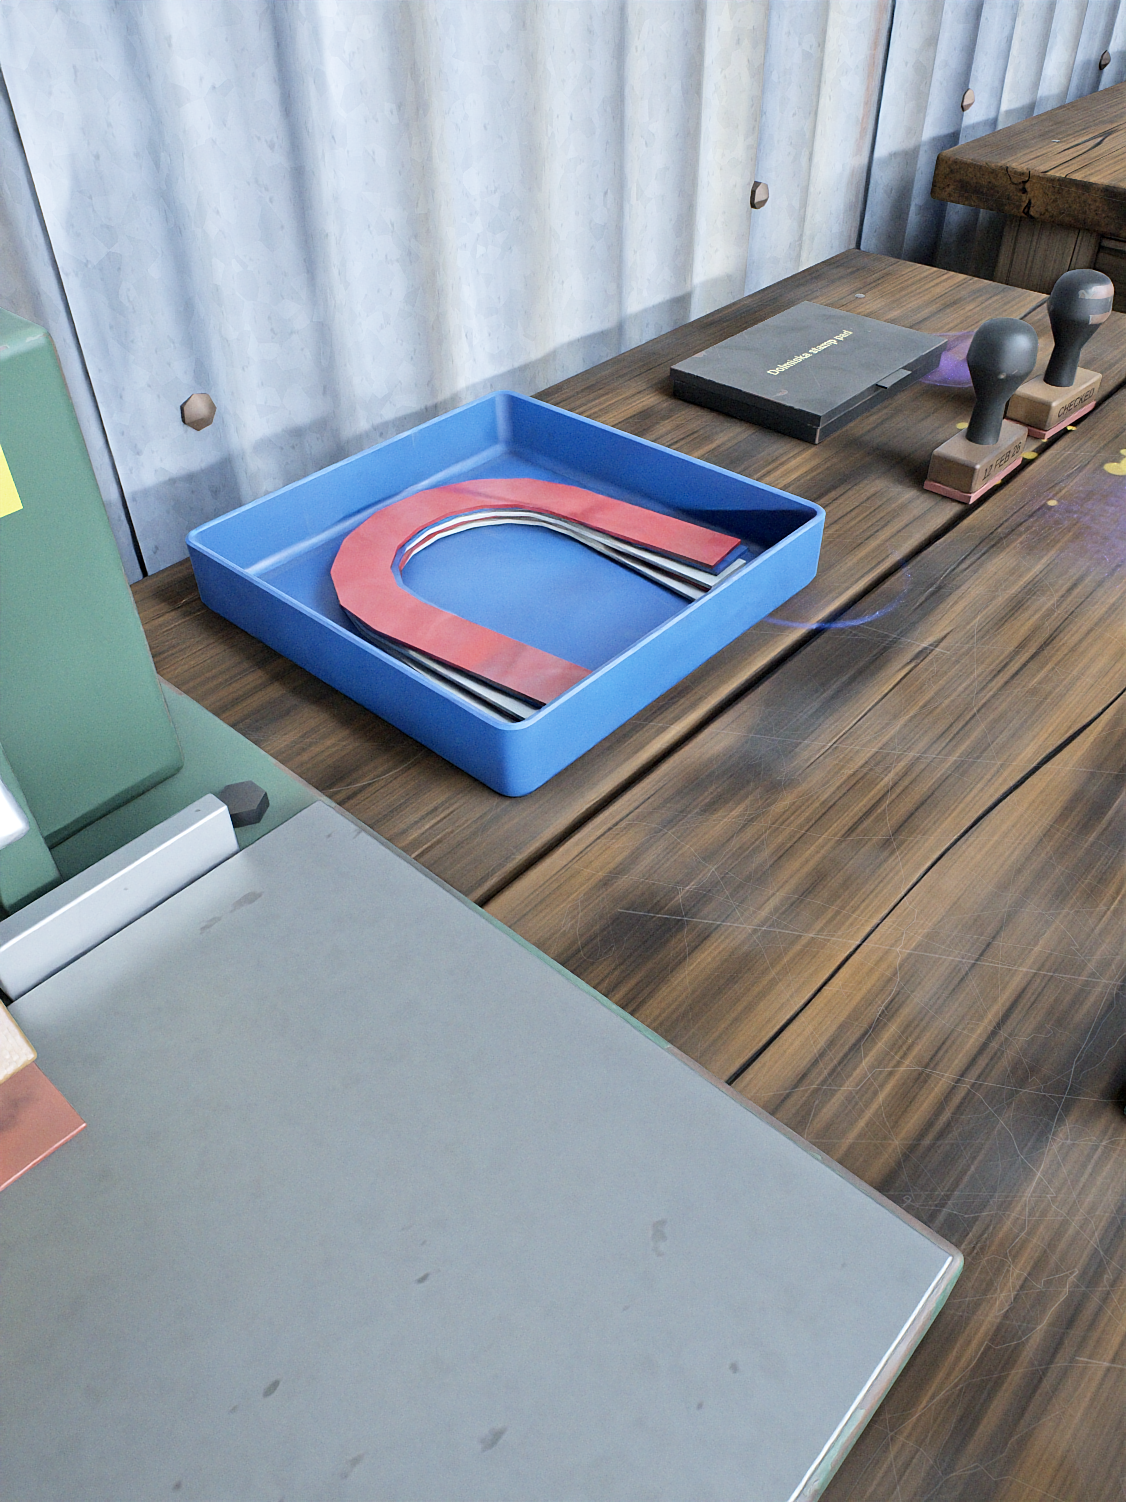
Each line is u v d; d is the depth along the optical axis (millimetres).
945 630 400
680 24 637
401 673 339
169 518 538
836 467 495
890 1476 200
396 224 551
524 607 410
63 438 245
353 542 426
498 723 318
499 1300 201
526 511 450
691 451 509
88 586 266
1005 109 1002
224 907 273
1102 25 1056
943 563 433
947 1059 267
